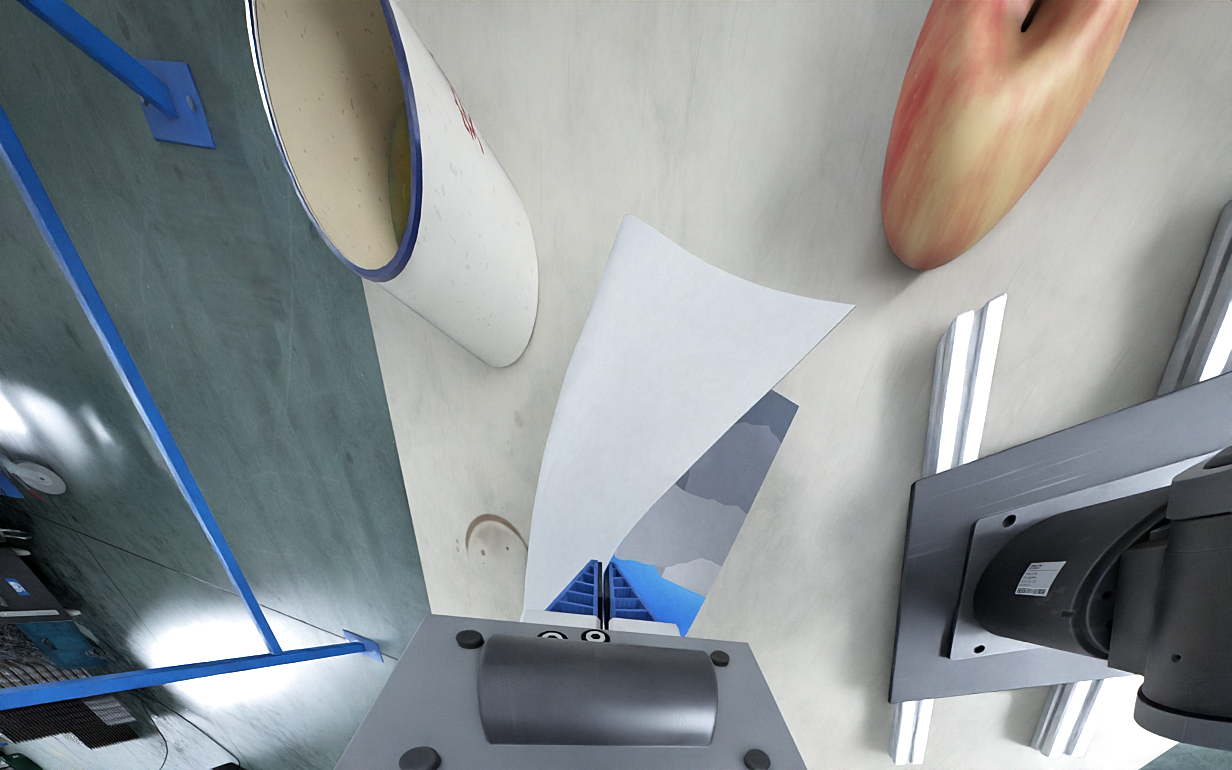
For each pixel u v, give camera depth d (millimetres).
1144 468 149
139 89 694
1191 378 138
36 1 594
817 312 111
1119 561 113
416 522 309
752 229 164
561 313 202
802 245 161
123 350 775
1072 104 104
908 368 170
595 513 147
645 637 90
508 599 321
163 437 861
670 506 226
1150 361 148
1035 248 143
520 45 157
